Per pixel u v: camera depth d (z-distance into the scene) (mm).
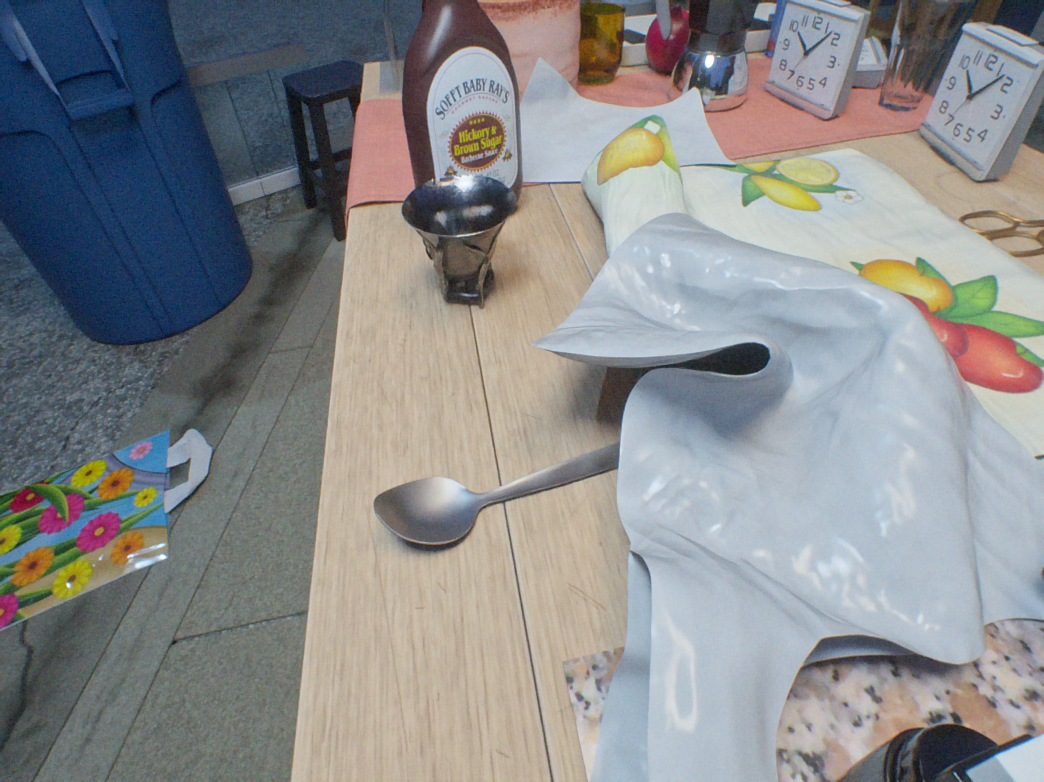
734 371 362
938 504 242
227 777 867
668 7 683
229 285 1735
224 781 864
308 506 1215
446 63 431
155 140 1389
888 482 252
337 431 353
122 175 1368
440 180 436
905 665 240
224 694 953
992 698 230
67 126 1244
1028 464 302
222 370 1542
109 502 1231
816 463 286
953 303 406
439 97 441
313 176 2032
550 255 488
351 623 266
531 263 481
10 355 1630
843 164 567
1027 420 326
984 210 511
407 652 256
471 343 409
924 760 111
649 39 789
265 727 914
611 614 264
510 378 381
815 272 322
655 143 465
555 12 626
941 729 115
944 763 111
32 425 1424
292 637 1016
